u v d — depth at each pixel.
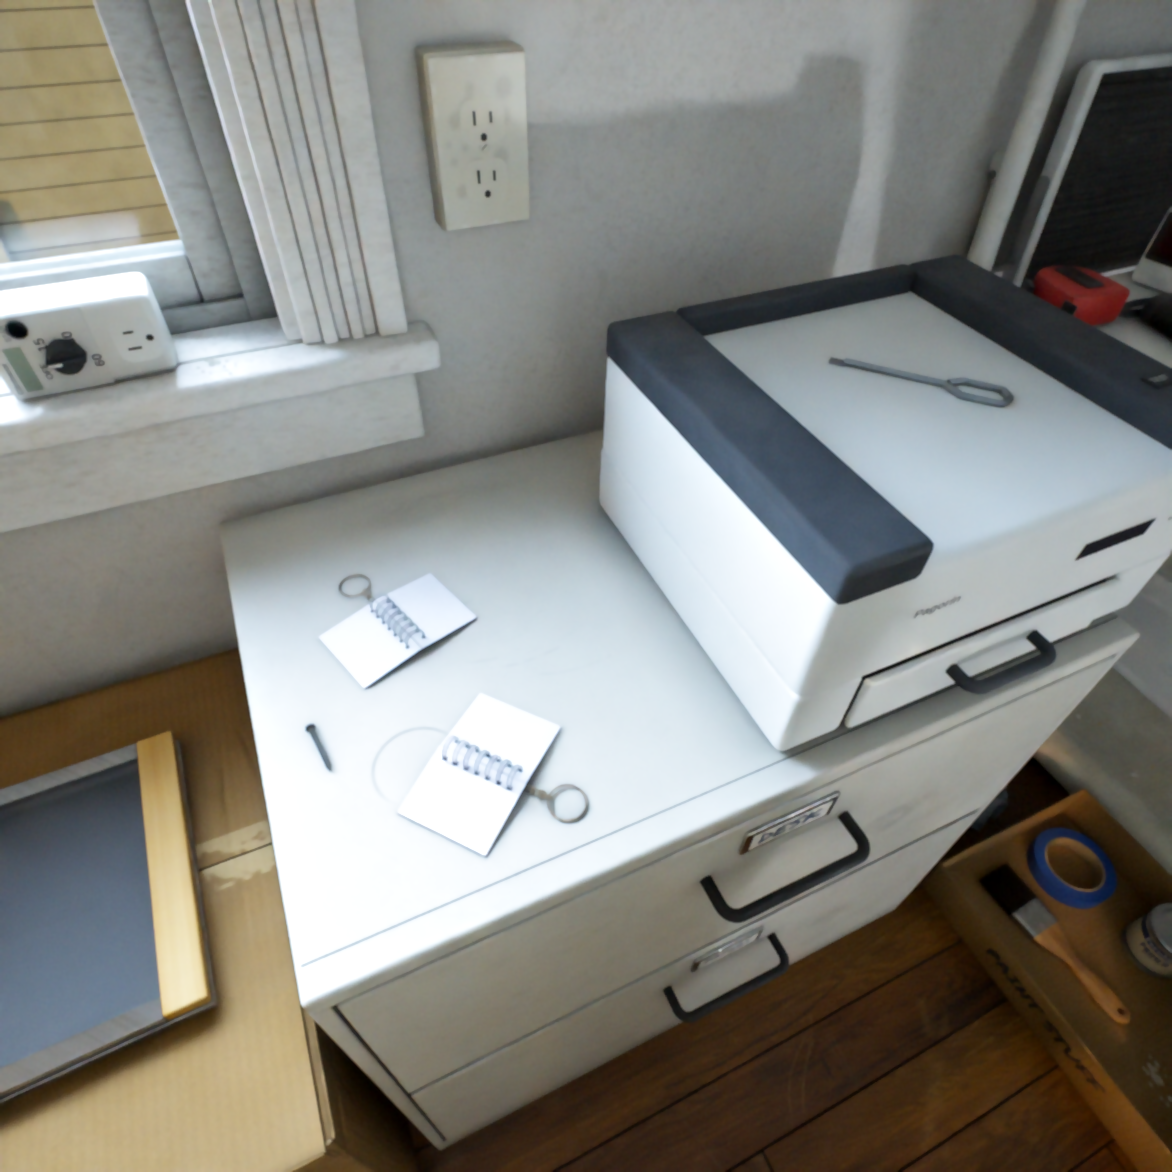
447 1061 0.603
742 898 0.645
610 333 0.566
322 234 0.559
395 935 0.431
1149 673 1.315
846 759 0.519
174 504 0.673
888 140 0.728
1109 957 1.018
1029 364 0.577
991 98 0.745
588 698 0.550
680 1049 0.934
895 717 0.544
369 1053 0.511
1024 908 1.045
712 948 0.730
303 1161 0.485
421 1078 0.605
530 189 0.615
